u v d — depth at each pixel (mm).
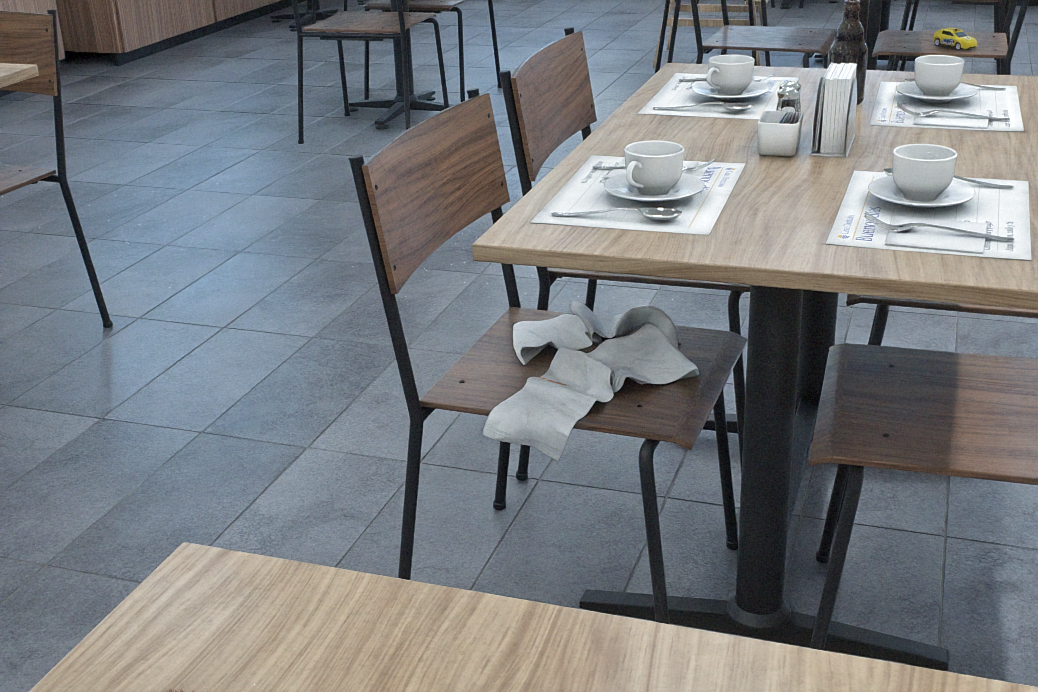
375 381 3088
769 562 2014
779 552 2014
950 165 1754
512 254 1698
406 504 2017
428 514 2521
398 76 5478
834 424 1857
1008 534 2393
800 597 2231
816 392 2630
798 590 2250
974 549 2351
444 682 881
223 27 7640
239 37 7382
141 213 4369
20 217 4369
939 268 1576
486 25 7499
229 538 2462
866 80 2531
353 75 6328
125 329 3433
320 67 6531
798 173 1964
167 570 1018
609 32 7178
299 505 2567
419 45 6994
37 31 3145
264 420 2915
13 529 2516
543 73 2525
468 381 2026
